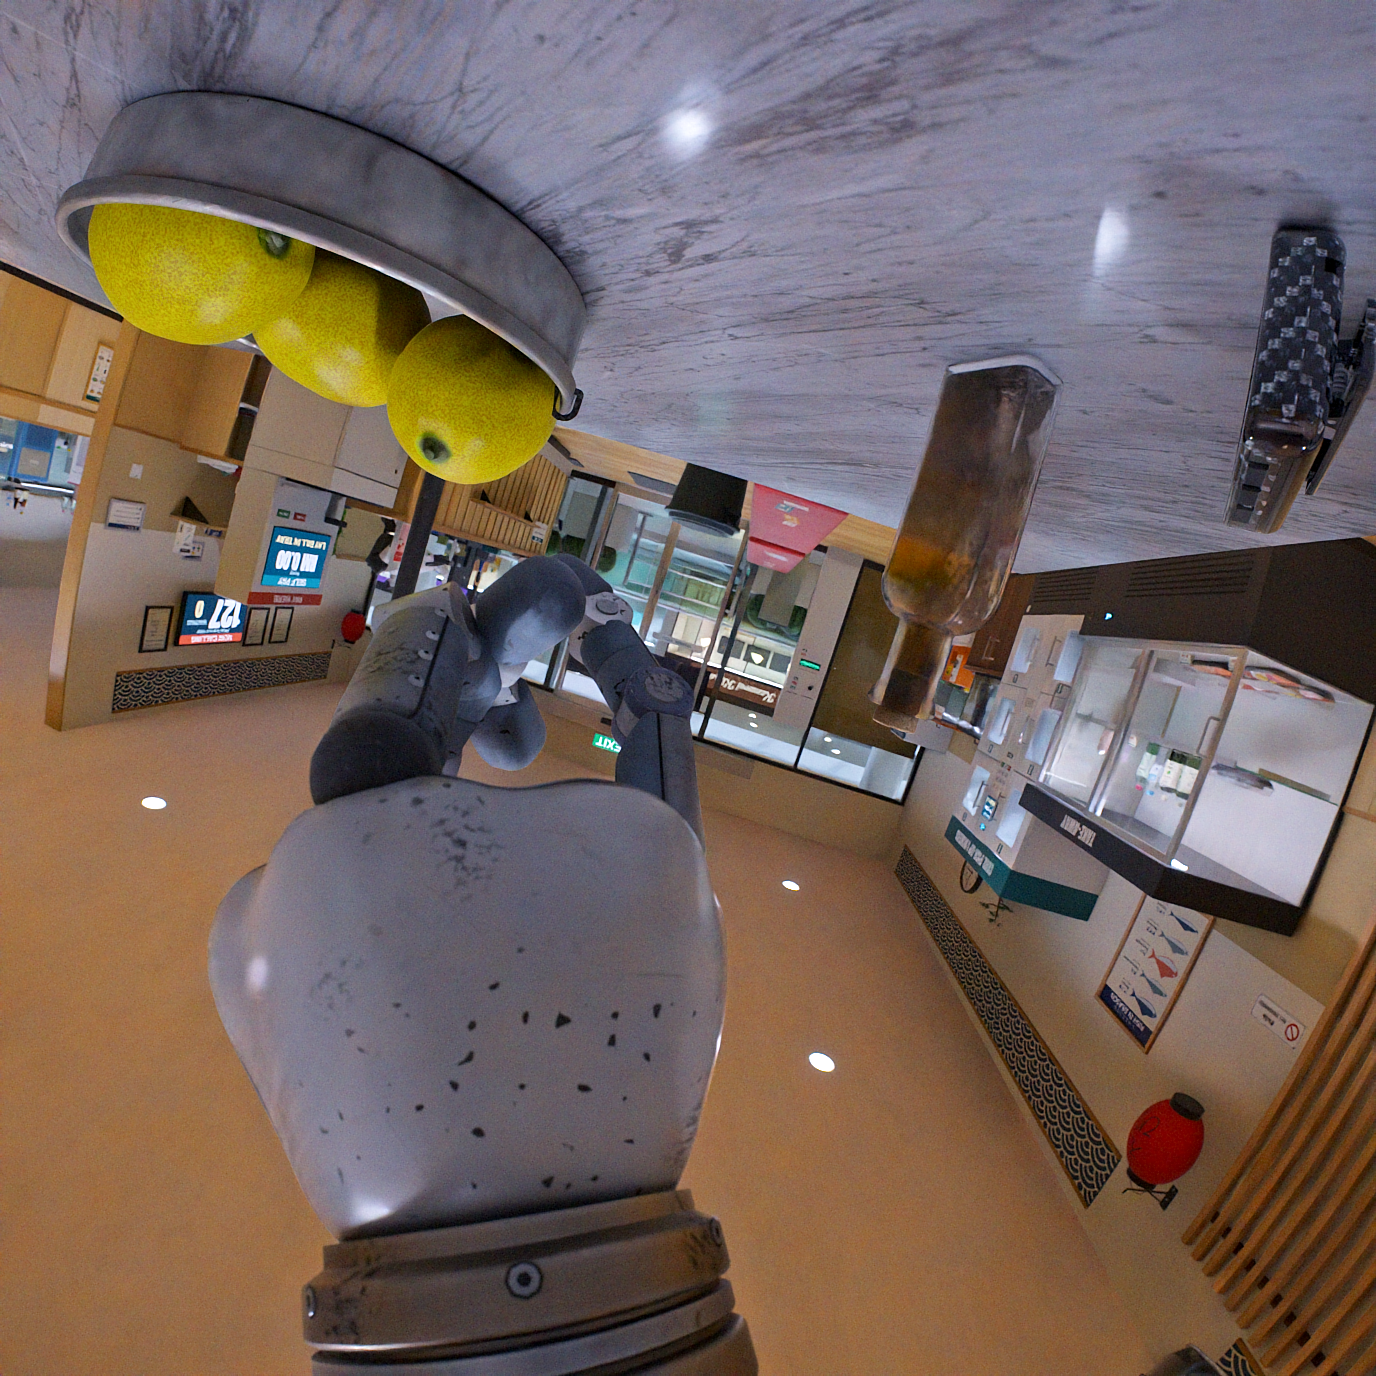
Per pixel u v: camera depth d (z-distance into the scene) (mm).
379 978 68
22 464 3600
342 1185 64
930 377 240
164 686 4132
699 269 213
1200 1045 1965
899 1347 1488
